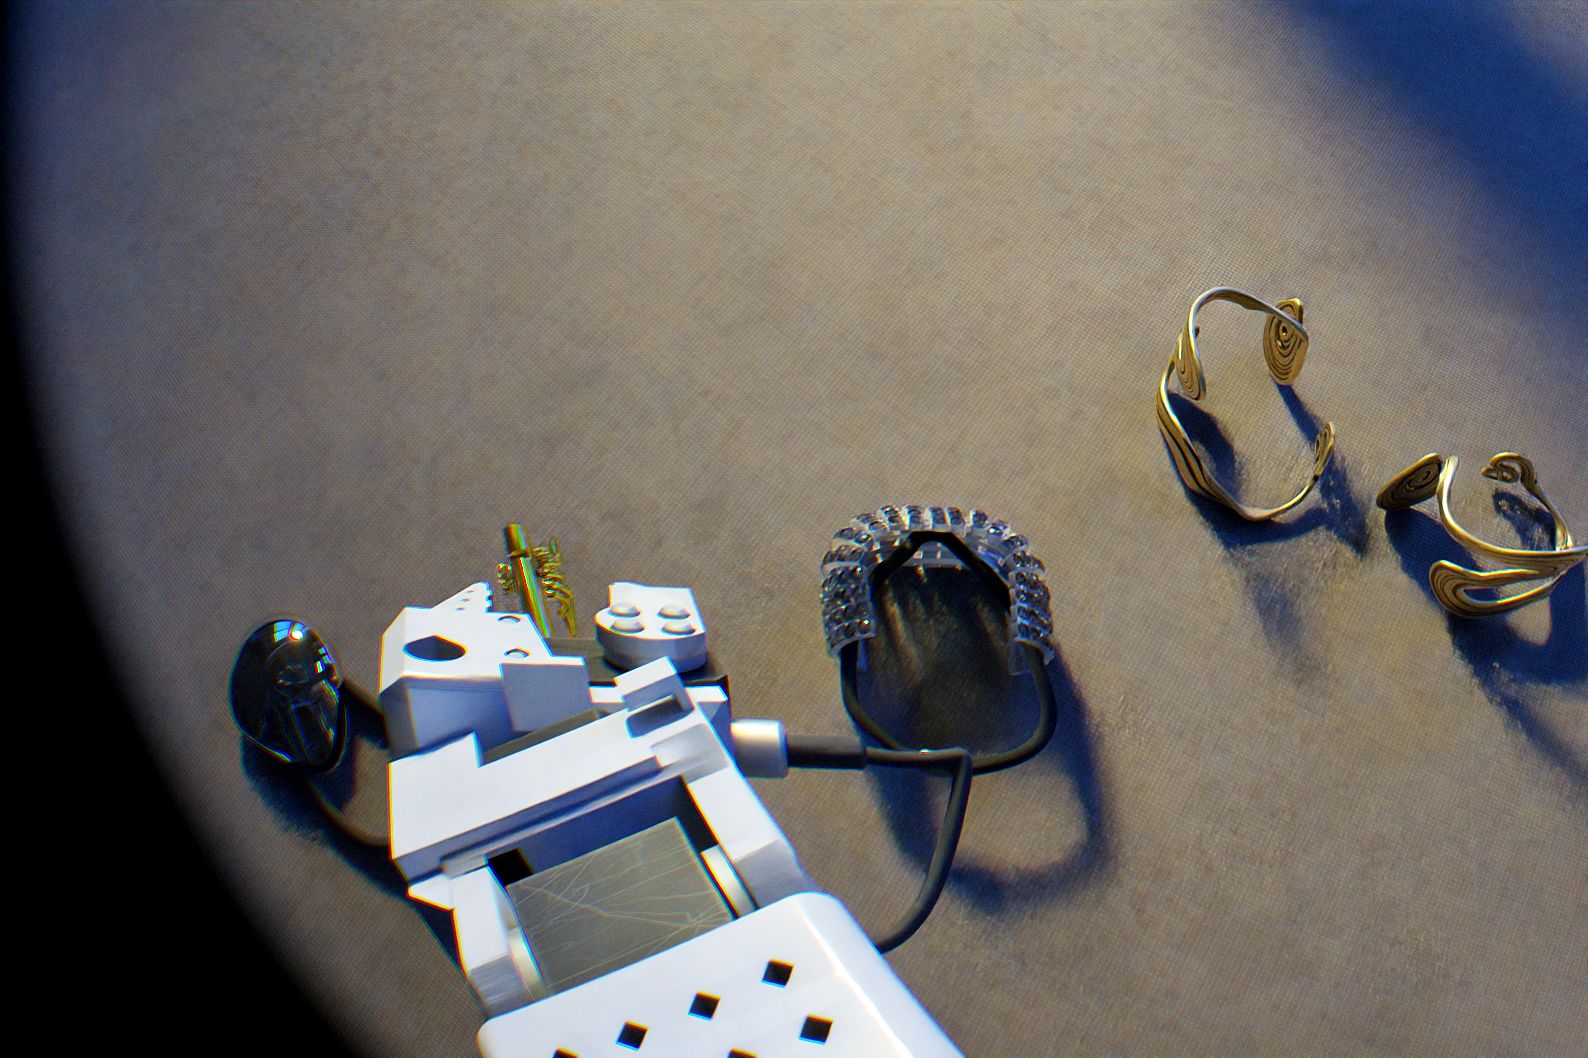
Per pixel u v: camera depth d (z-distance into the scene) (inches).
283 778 7.47
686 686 7.09
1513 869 12.85
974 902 10.53
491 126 14.04
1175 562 14.23
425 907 3.97
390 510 10.22
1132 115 18.79
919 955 9.88
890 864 10.45
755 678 11.21
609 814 5.01
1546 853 13.12
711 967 3.79
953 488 13.76
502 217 13.31
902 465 13.69
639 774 5.25
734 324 13.94
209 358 9.83
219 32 12.46
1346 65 21.29
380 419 10.81
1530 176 21.08
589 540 11.32
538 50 15.15
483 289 12.57
